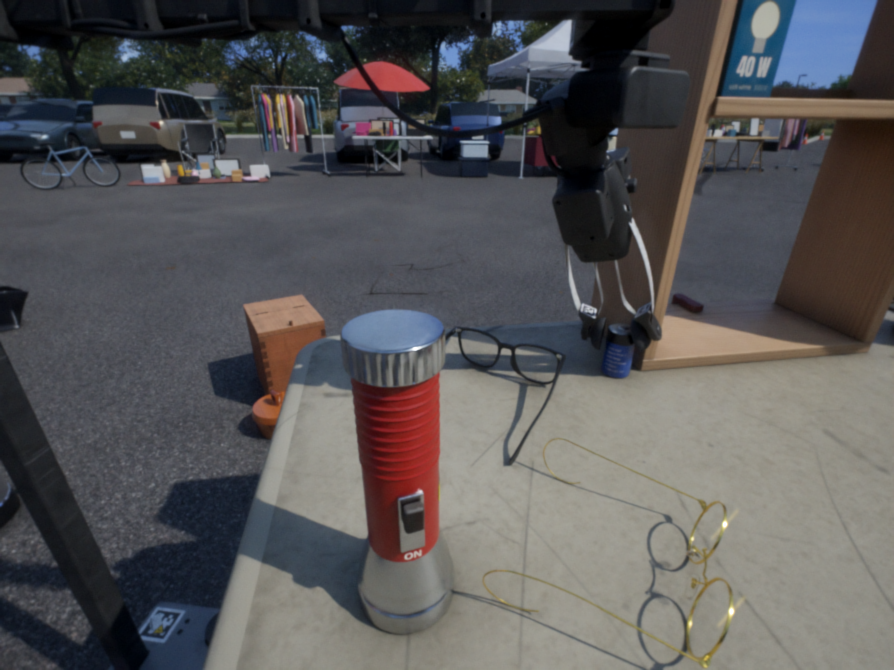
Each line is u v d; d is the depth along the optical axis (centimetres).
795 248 69.0
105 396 182.6
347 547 32.4
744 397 50.8
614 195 39.8
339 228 470.7
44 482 59.6
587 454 41.8
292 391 50.9
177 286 303.0
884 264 57.0
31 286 300.1
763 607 28.7
